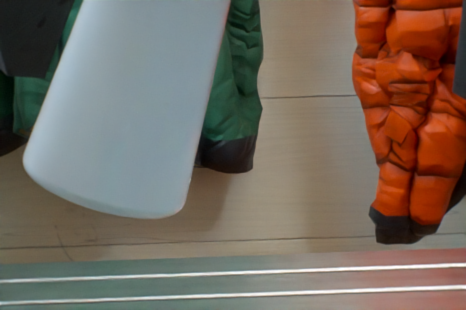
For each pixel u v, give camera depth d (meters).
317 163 1.483
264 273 0.932
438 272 0.913
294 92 1.462
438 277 0.900
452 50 1.258
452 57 1.264
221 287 0.893
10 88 1.390
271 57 1.451
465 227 1.503
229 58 1.349
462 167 1.309
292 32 1.444
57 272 0.947
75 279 0.931
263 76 1.457
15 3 0.100
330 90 1.461
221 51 1.335
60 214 1.497
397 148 1.300
